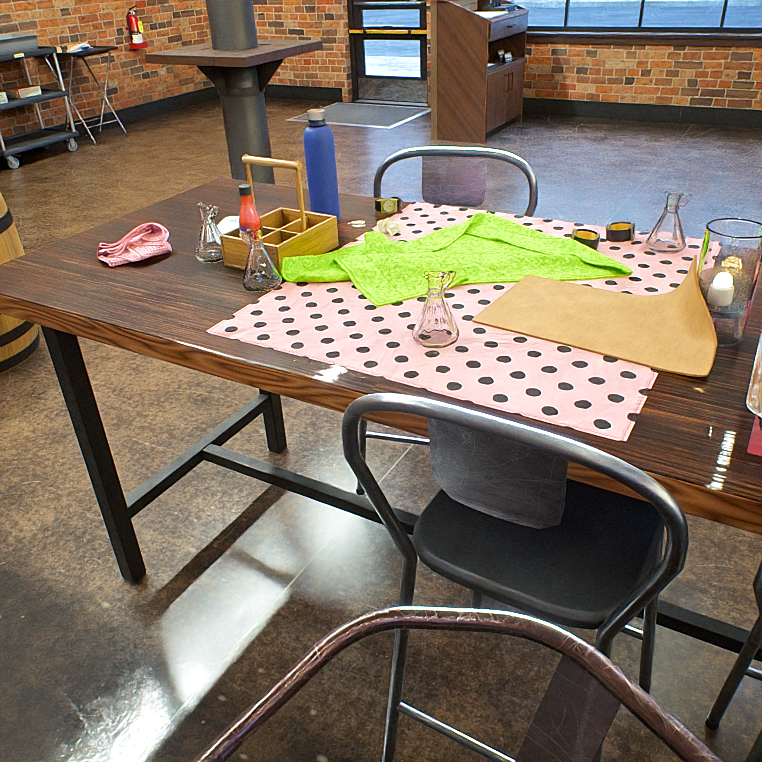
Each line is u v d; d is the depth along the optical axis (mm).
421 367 1151
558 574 1134
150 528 2196
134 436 2623
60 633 1868
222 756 569
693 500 895
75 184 5618
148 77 7708
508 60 6306
